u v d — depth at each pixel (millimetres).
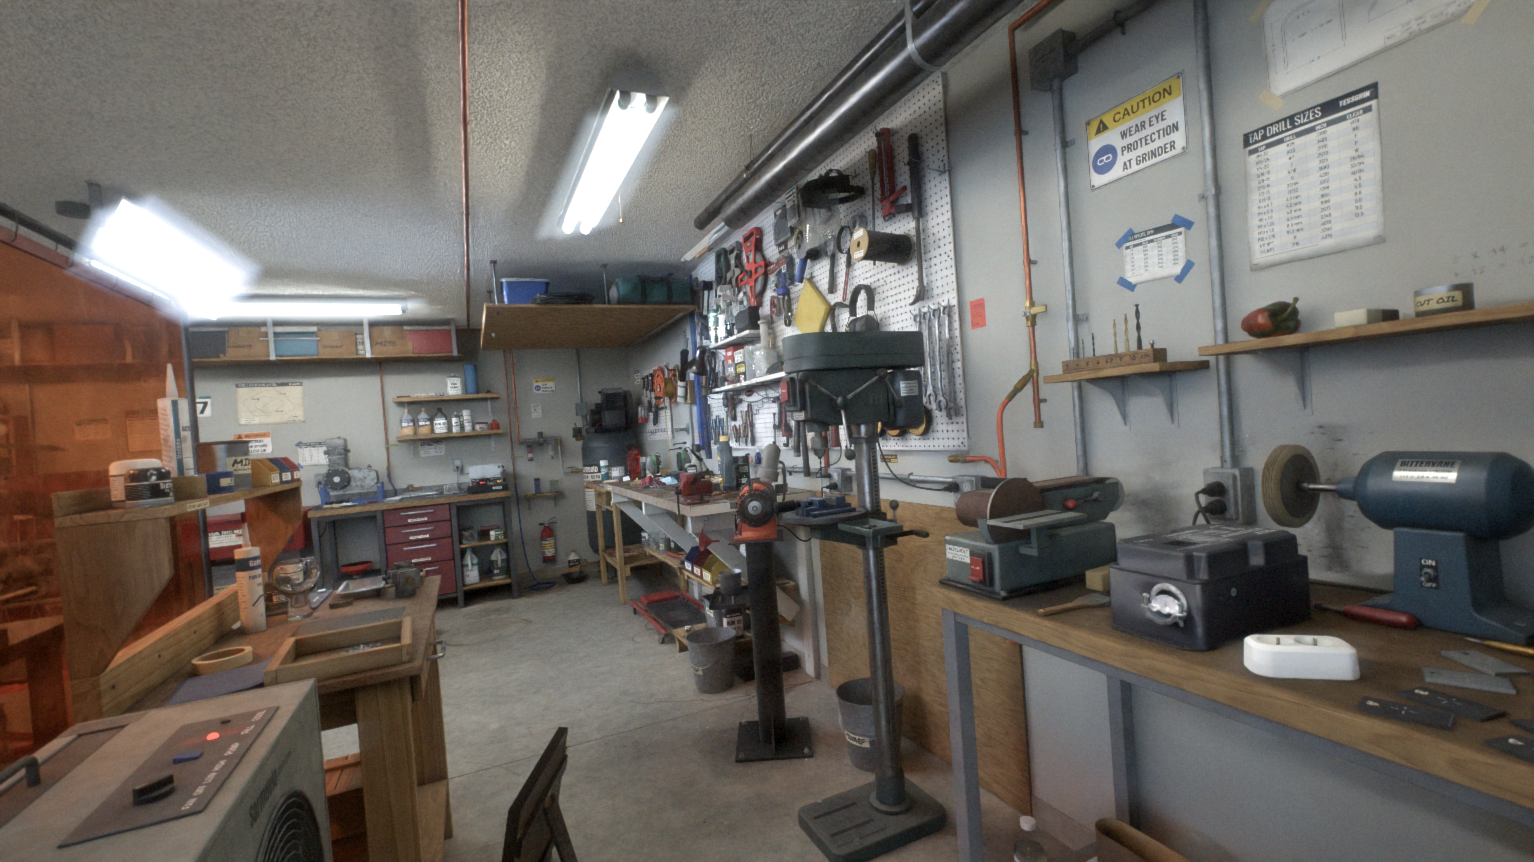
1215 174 1351
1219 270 1355
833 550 2957
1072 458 1758
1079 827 1825
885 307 2435
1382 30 1114
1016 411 1924
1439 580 959
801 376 1812
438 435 5477
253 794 807
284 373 5236
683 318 4720
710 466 4433
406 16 1617
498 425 5775
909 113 2225
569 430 6154
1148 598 1027
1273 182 1279
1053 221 1755
